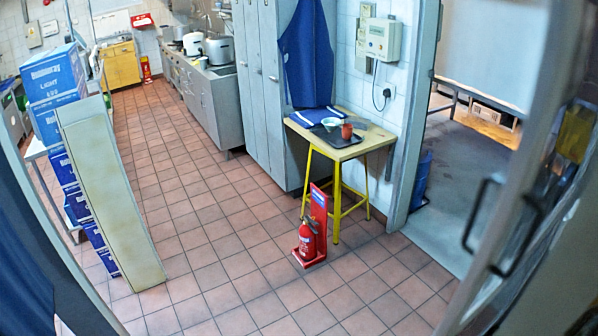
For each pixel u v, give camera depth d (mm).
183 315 1673
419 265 1978
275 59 1973
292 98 2134
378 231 2265
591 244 370
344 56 2100
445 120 3882
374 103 1951
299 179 2523
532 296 490
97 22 4646
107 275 1875
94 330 1136
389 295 1796
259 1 1911
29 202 793
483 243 408
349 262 2031
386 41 1584
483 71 2072
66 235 2171
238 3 2205
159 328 1583
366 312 1705
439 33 1674
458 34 2150
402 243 2154
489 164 2990
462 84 2268
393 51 1630
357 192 2317
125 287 1807
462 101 4398
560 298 434
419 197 2382
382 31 1581
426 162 2203
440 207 2463
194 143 3447
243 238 2228
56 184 2793
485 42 1972
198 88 3101
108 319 1184
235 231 2287
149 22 4970
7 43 3760
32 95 1153
